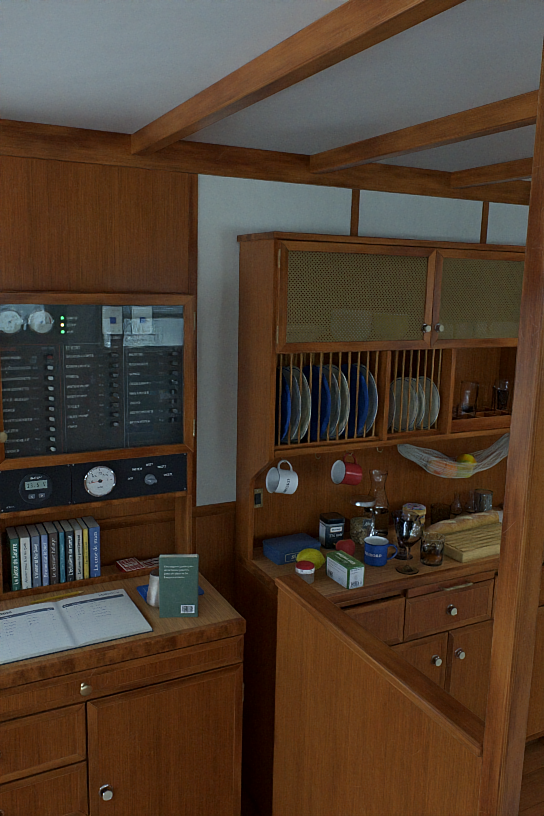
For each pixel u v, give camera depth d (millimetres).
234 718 1991
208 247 2285
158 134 1871
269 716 2330
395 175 2544
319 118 1839
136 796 1888
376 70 1411
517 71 1395
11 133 1946
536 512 1095
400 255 2296
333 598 2158
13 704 1689
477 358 2867
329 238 2161
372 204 2543
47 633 1830
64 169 2044
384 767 1485
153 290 2226
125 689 1818
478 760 1223
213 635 1910
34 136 1974
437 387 2552
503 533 1130
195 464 2389
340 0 1064
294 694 1838
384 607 2268
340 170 2438
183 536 2307
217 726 1970
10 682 1673
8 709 1686
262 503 2502
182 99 1677
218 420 2406
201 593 2103
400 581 2278
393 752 1452
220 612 1993
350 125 1912
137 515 2317
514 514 1106
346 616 1659
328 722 1687
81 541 2126
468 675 2507
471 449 2937
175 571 1934
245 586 2443
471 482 2969
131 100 1698
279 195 2370
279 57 1258
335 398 2339
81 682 1760
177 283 2258
